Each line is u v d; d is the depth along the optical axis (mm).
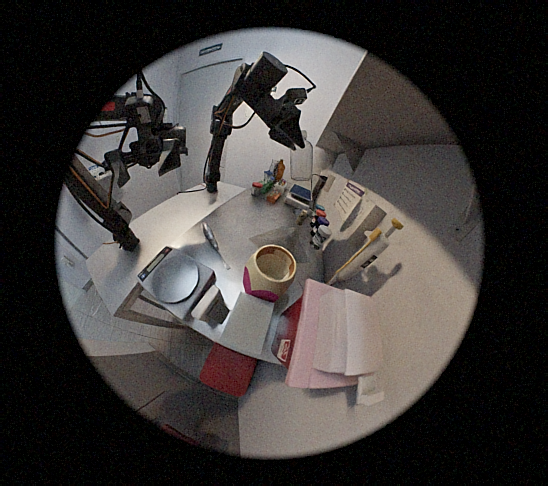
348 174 394
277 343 146
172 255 211
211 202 500
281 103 139
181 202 445
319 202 773
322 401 81
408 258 97
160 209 373
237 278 261
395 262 120
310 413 72
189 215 397
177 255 216
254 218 451
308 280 142
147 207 1009
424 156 62
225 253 301
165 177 1092
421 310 53
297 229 478
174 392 188
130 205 750
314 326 99
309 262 360
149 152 103
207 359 357
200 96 504
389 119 72
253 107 145
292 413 94
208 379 280
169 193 1293
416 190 91
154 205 1113
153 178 919
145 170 757
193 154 1012
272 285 155
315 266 355
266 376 306
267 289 160
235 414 212
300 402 109
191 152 995
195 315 126
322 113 505
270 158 895
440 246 50
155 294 137
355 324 78
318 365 64
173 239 299
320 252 412
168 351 469
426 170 65
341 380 55
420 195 84
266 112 147
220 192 597
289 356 90
